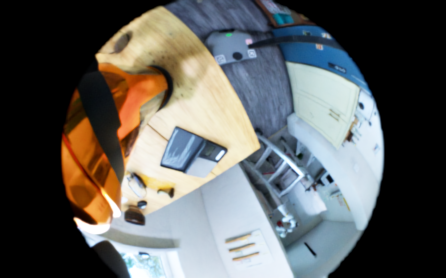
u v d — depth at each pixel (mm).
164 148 186
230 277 481
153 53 66
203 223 937
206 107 160
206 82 130
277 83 828
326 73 278
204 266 480
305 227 2032
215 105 163
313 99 636
